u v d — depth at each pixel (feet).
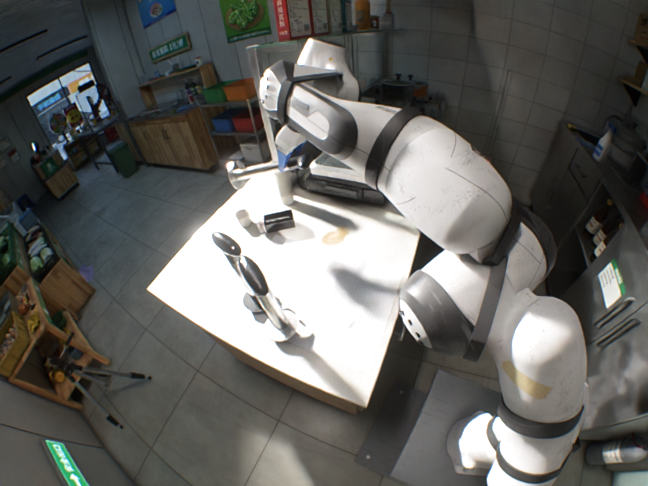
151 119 8.133
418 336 0.810
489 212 0.620
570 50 3.336
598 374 2.115
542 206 5.540
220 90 6.729
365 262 2.300
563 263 4.604
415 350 4.320
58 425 2.146
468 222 0.642
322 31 2.283
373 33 3.324
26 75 7.001
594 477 1.843
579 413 0.570
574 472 2.090
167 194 8.691
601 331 2.382
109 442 2.895
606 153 3.030
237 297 2.119
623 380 1.602
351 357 1.715
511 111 5.222
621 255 2.310
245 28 6.089
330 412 3.680
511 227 0.688
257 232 2.672
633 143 3.268
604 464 1.740
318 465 3.071
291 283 2.194
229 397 3.865
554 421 0.565
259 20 5.783
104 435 2.969
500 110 5.321
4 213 5.480
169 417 3.502
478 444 1.234
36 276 3.756
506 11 3.520
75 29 6.376
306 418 3.623
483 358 4.027
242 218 2.621
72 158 13.174
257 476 2.919
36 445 1.318
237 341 1.835
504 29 3.863
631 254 2.086
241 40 6.453
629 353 1.674
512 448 0.735
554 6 2.820
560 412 0.546
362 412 3.648
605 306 2.452
